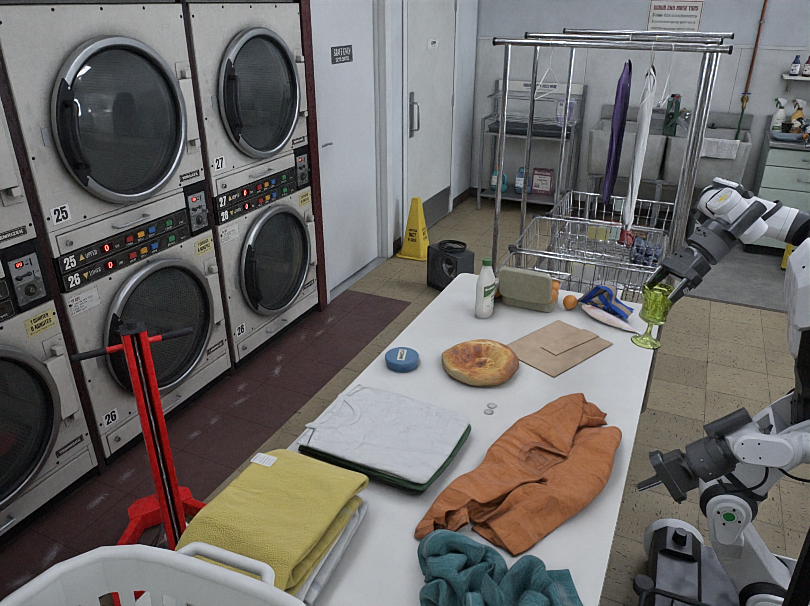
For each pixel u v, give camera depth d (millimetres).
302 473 1229
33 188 2150
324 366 3460
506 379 1729
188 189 2800
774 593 1733
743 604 1788
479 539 1240
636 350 1917
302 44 3368
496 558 1158
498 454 1399
